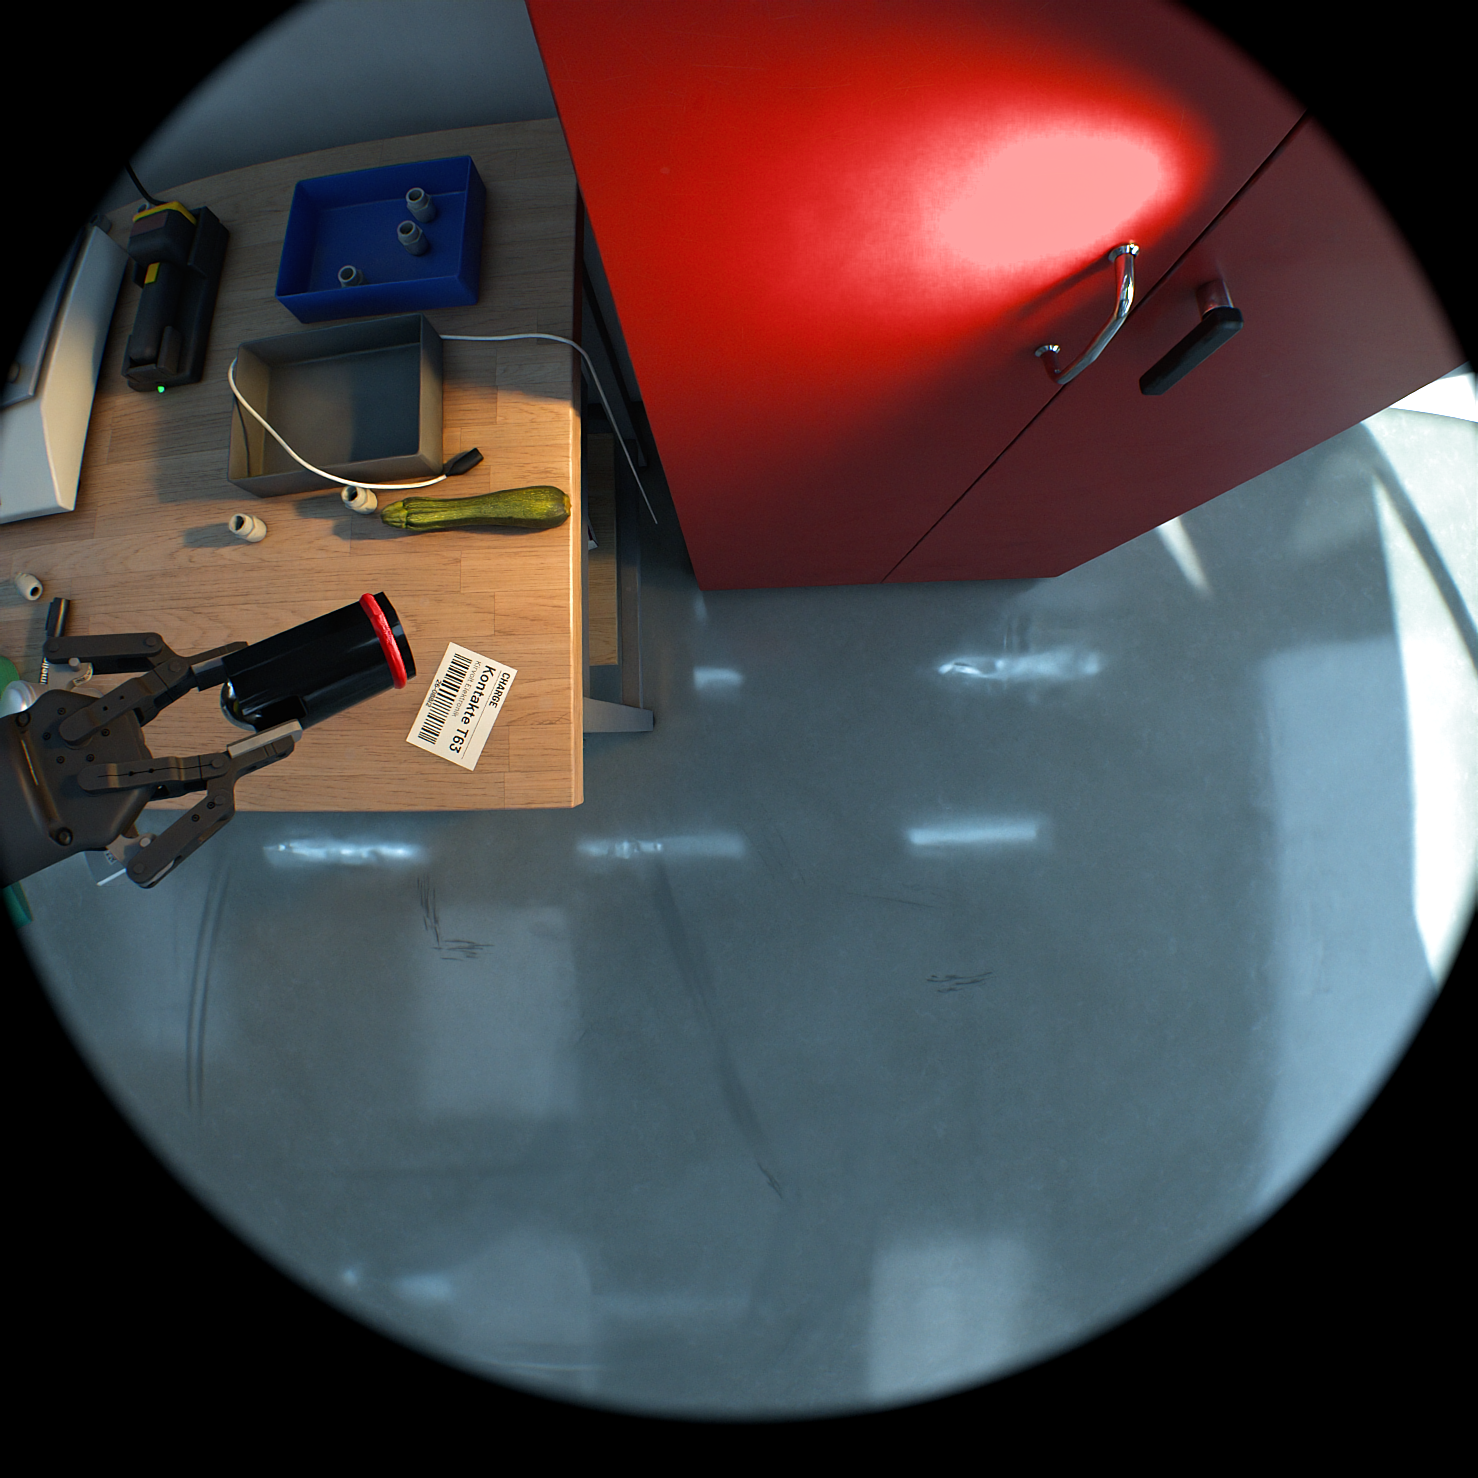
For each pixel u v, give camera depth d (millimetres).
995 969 1419
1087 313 493
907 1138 1373
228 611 628
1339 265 408
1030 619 1516
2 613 629
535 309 667
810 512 964
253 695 326
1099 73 284
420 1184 1357
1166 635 1511
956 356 559
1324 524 1546
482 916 1436
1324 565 1532
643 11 257
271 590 631
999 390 619
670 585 1528
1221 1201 1336
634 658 1326
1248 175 339
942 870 1447
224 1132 1363
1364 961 1408
